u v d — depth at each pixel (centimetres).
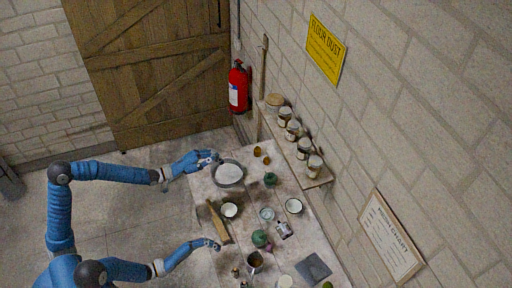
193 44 270.6
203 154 164.8
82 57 244.7
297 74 174.6
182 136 346.5
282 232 190.9
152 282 252.4
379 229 131.7
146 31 249.2
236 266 177.1
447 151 91.1
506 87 68.9
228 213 196.6
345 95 135.3
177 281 254.1
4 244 262.7
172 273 257.9
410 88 99.3
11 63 230.0
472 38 74.4
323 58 142.2
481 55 72.8
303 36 156.4
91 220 282.9
